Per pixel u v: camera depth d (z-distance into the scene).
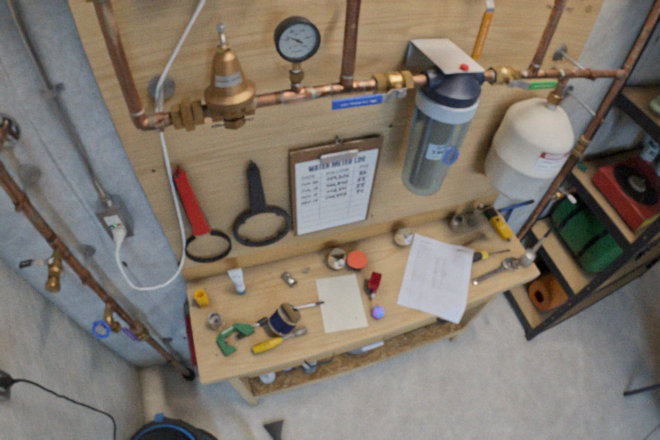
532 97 0.912
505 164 0.886
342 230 1.113
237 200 0.866
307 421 1.502
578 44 0.799
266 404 1.539
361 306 1.074
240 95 0.505
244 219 0.887
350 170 0.880
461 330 1.645
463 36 0.695
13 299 0.776
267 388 1.408
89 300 1.032
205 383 0.911
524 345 1.760
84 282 0.795
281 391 1.442
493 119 0.935
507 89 0.859
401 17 0.624
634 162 1.270
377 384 1.627
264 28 0.565
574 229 1.472
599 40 0.858
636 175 1.211
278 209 0.909
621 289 1.987
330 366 1.485
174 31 0.514
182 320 1.317
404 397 1.589
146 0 0.459
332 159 0.818
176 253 0.941
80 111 0.585
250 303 1.060
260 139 0.748
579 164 1.326
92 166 0.685
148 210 0.839
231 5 0.515
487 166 0.968
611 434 1.419
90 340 1.176
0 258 0.758
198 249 0.959
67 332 1.026
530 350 1.741
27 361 0.760
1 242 0.726
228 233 0.949
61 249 0.700
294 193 0.882
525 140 0.805
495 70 0.645
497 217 1.292
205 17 0.515
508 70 0.651
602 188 1.228
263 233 0.998
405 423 1.510
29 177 0.617
